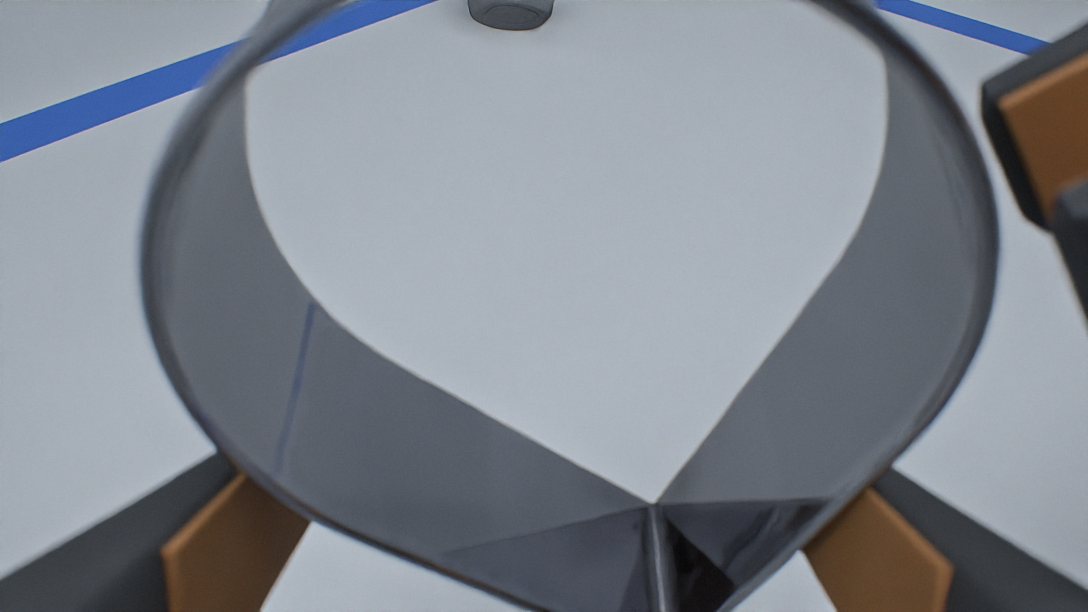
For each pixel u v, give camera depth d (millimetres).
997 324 288
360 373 110
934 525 78
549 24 475
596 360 263
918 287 81
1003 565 69
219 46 430
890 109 84
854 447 89
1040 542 218
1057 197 55
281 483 89
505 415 243
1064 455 243
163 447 227
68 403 237
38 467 219
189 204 70
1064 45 65
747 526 109
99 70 402
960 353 71
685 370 262
